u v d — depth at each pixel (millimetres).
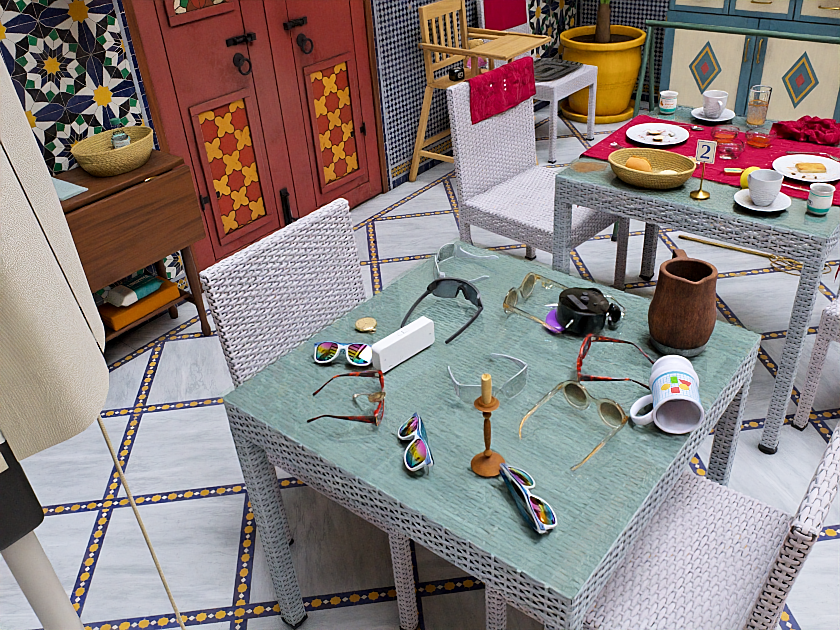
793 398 2486
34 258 574
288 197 3575
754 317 2894
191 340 3036
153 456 2469
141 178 2580
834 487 1022
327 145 3687
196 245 3255
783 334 2789
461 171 2850
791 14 3942
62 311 605
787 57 4059
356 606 1934
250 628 1899
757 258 3268
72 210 2432
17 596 2026
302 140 3551
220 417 2615
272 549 1710
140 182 2596
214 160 3193
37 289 569
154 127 2916
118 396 2757
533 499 1169
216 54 3043
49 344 579
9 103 614
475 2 4241
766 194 1972
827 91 4009
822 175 2146
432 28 3844
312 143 3608
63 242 679
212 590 2006
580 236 2708
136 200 2562
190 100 3014
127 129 2721
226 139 3208
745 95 4292
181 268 3220
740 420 1653
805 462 2240
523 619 1868
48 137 2604
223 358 2915
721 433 1683
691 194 2104
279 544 1720
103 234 2504
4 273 537
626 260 3042
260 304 1790
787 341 2070
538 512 1149
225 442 2503
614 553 1148
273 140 3413
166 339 3056
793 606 1838
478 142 2876
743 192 2069
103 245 2516
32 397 584
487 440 1244
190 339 3043
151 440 2537
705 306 1422
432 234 3675
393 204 4002
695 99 4497
